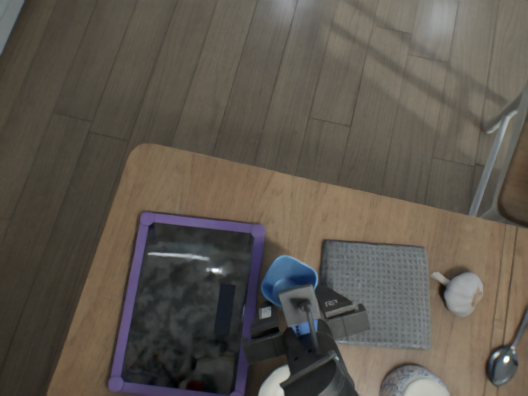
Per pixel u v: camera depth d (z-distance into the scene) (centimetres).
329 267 82.6
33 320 157.1
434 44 182.2
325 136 172.9
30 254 162.6
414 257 83.6
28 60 181.5
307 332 61.8
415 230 86.0
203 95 177.4
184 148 172.1
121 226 86.5
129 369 78.7
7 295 159.2
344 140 172.5
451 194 167.1
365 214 86.8
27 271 161.2
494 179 168.4
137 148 90.3
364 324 66.8
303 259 84.8
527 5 186.3
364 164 170.1
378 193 167.4
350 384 53.5
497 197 125.8
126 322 80.6
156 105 176.4
